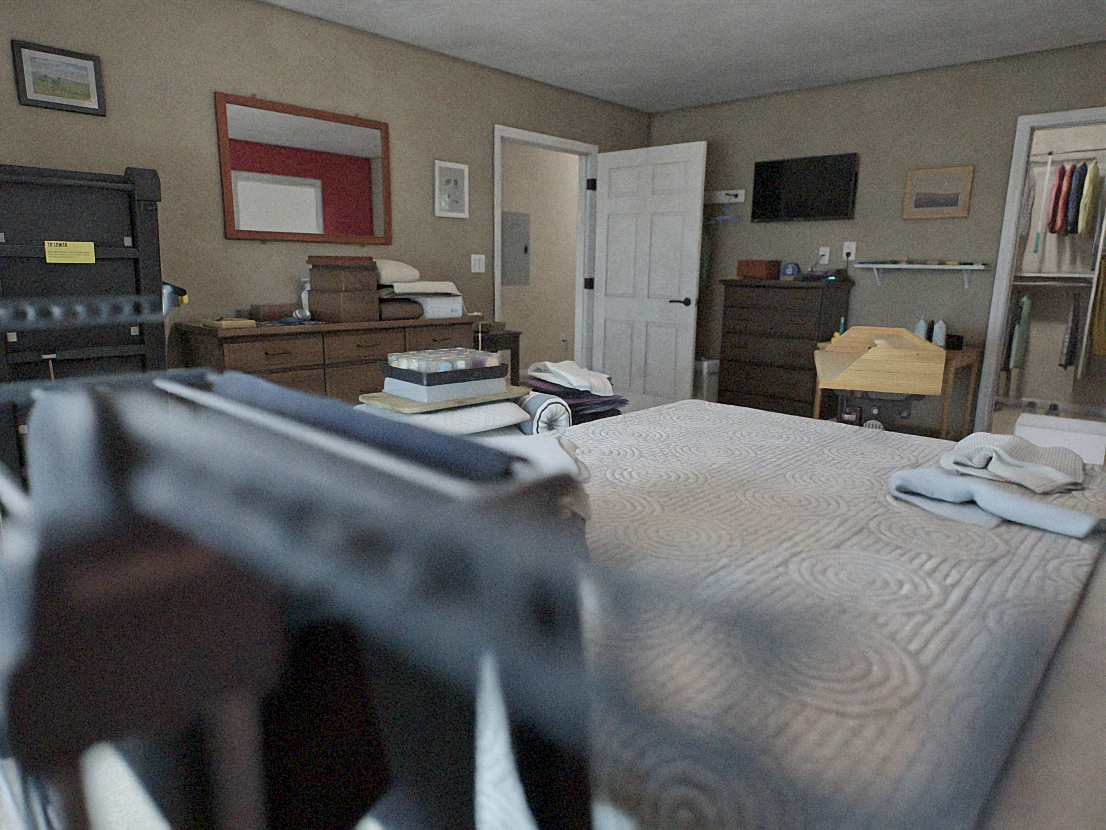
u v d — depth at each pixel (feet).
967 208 14.147
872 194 15.399
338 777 1.598
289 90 11.797
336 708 1.577
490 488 1.555
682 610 0.386
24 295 8.242
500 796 3.266
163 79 10.418
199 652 0.996
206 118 10.927
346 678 1.587
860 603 3.826
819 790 0.361
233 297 11.641
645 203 16.551
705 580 0.400
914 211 14.837
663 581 0.398
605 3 11.071
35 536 0.841
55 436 2.254
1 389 2.628
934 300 14.852
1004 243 13.814
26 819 2.976
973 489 5.246
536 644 0.485
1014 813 2.387
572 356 26.630
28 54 9.204
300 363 11.035
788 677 3.118
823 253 16.289
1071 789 2.502
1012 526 5.006
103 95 9.852
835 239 16.077
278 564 0.671
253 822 1.128
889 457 6.800
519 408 8.043
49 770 0.879
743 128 17.215
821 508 5.316
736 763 0.390
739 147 17.355
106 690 0.914
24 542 0.833
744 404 16.584
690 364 16.352
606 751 2.796
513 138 15.548
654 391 17.154
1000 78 13.526
